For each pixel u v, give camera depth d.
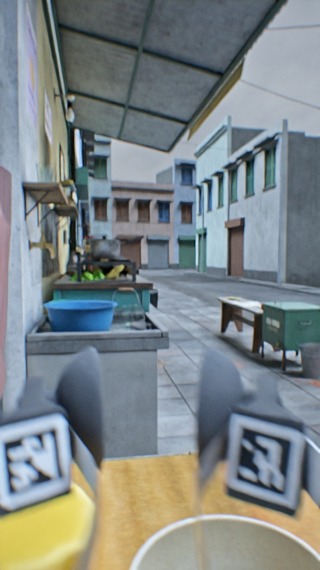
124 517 0.353
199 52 2.602
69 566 0.135
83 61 3.052
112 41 2.653
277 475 0.100
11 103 1.580
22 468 0.099
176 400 2.798
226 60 2.634
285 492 0.098
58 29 2.606
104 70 3.147
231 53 2.550
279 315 3.595
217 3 2.090
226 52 2.547
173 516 0.354
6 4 1.548
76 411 0.121
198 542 0.075
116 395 1.767
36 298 2.055
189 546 0.236
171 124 4.023
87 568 0.067
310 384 3.136
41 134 2.317
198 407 0.121
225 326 5.310
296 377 3.326
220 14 2.177
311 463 0.096
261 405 0.109
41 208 2.263
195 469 0.435
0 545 0.135
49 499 0.102
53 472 0.103
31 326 1.873
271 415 0.103
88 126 4.613
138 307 2.385
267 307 3.842
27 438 0.101
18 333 1.651
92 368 0.126
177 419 2.464
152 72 3.005
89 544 0.070
